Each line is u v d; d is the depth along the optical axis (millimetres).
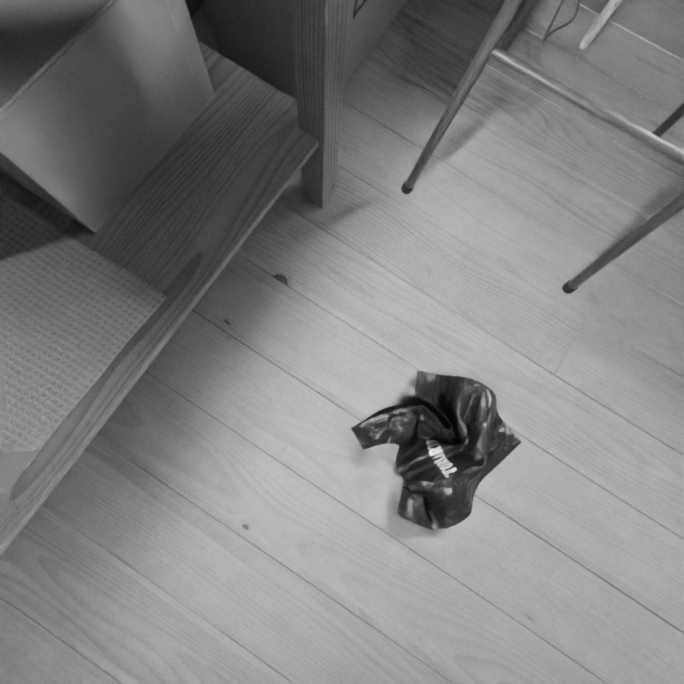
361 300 876
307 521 780
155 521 762
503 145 978
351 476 802
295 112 706
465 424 806
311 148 694
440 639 754
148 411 802
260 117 700
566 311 903
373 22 929
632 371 884
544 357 878
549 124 1000
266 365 835
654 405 872
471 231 926
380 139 959
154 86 580
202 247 645
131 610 731
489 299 896
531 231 937
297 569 762
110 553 747
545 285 912
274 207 907
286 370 835
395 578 770
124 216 647
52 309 610
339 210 916
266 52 889
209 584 747
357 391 836
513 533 800
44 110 468
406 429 771
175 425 800
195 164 674
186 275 634
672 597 796
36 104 457
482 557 788
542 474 827
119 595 734
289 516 780
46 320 606
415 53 1016
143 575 746
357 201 923
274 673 726
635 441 854
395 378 847
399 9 1032
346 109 970
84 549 745
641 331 904
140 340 609
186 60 604
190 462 788
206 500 776
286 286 871
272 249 887
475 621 764
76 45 460
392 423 768
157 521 762
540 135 992
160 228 647
